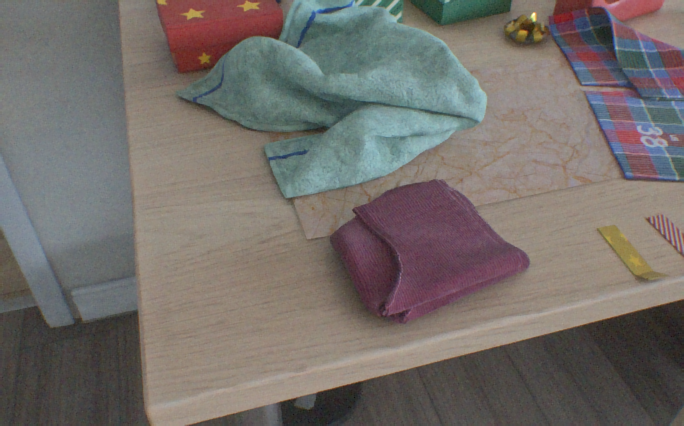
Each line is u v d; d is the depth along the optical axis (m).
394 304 0.390
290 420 1.159
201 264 0.449
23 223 1.134
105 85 1.024
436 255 0.425
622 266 0.448
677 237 0.469
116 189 1.160
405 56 0.555
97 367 1.250
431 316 0.413
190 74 0.654
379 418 1.167
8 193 1.086
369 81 0.527
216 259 0.453
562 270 0.445
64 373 1.240
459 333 0.404
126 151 1.114
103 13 0.950
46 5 0.919
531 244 0.464
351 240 0.438
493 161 0.540
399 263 0.419
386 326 0.407
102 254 1.250
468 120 0.543
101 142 1.089
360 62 0.604
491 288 0.432
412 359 0.406
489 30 0.732
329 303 0.422
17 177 1.087
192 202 0.500
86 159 1.102
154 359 0.388
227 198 0.504
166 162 0.540
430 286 0.403
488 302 0.423
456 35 0.723
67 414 1.172
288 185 0.498
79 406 1.185
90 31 0.962
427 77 0.537
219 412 0.383
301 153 0.541
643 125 0.576
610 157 0.544
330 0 0.659
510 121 0.586
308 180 0.496
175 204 0.498
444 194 0.484
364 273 0.416
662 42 0.675
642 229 0.477
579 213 0.491
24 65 0.967
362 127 0.500
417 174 0.526
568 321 0.432
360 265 0.420
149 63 0.671
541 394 1.205
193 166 0.535
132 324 1.330
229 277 0.439
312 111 0.557
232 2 0.660
